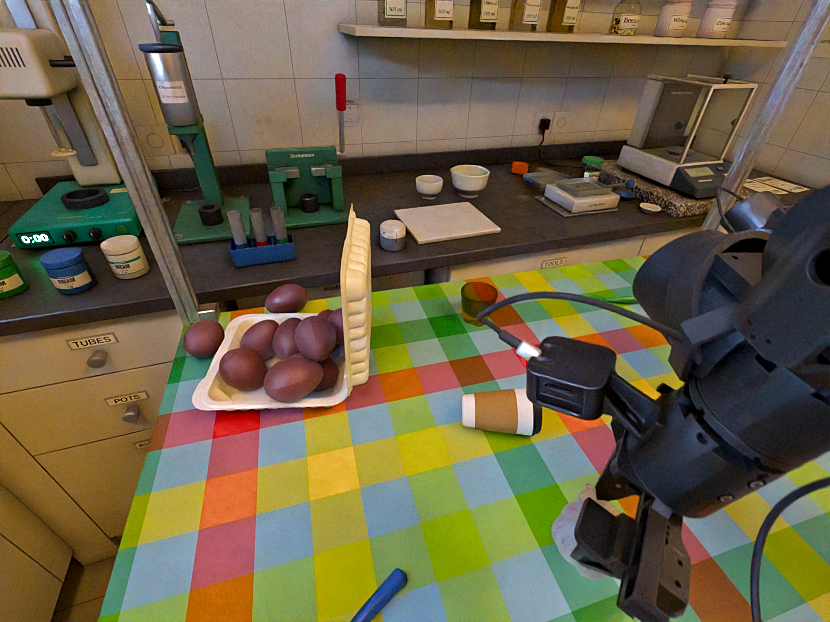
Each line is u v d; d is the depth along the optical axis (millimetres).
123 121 525
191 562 419
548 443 553
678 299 209
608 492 315
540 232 1075
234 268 871
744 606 405
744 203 497
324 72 1210
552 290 868
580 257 1151
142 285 806
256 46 1118
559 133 1609
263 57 1138
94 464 976
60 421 877
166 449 524
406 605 395
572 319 786
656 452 219
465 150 1494
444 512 471
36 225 873
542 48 1393
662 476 217
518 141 1568
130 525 446
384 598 385
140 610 384
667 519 219
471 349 704
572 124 1607
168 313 820
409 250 966
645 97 1299
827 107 1405
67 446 920
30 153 1083
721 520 475
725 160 1734
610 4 1387
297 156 1046
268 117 1227
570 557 294
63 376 820
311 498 478
